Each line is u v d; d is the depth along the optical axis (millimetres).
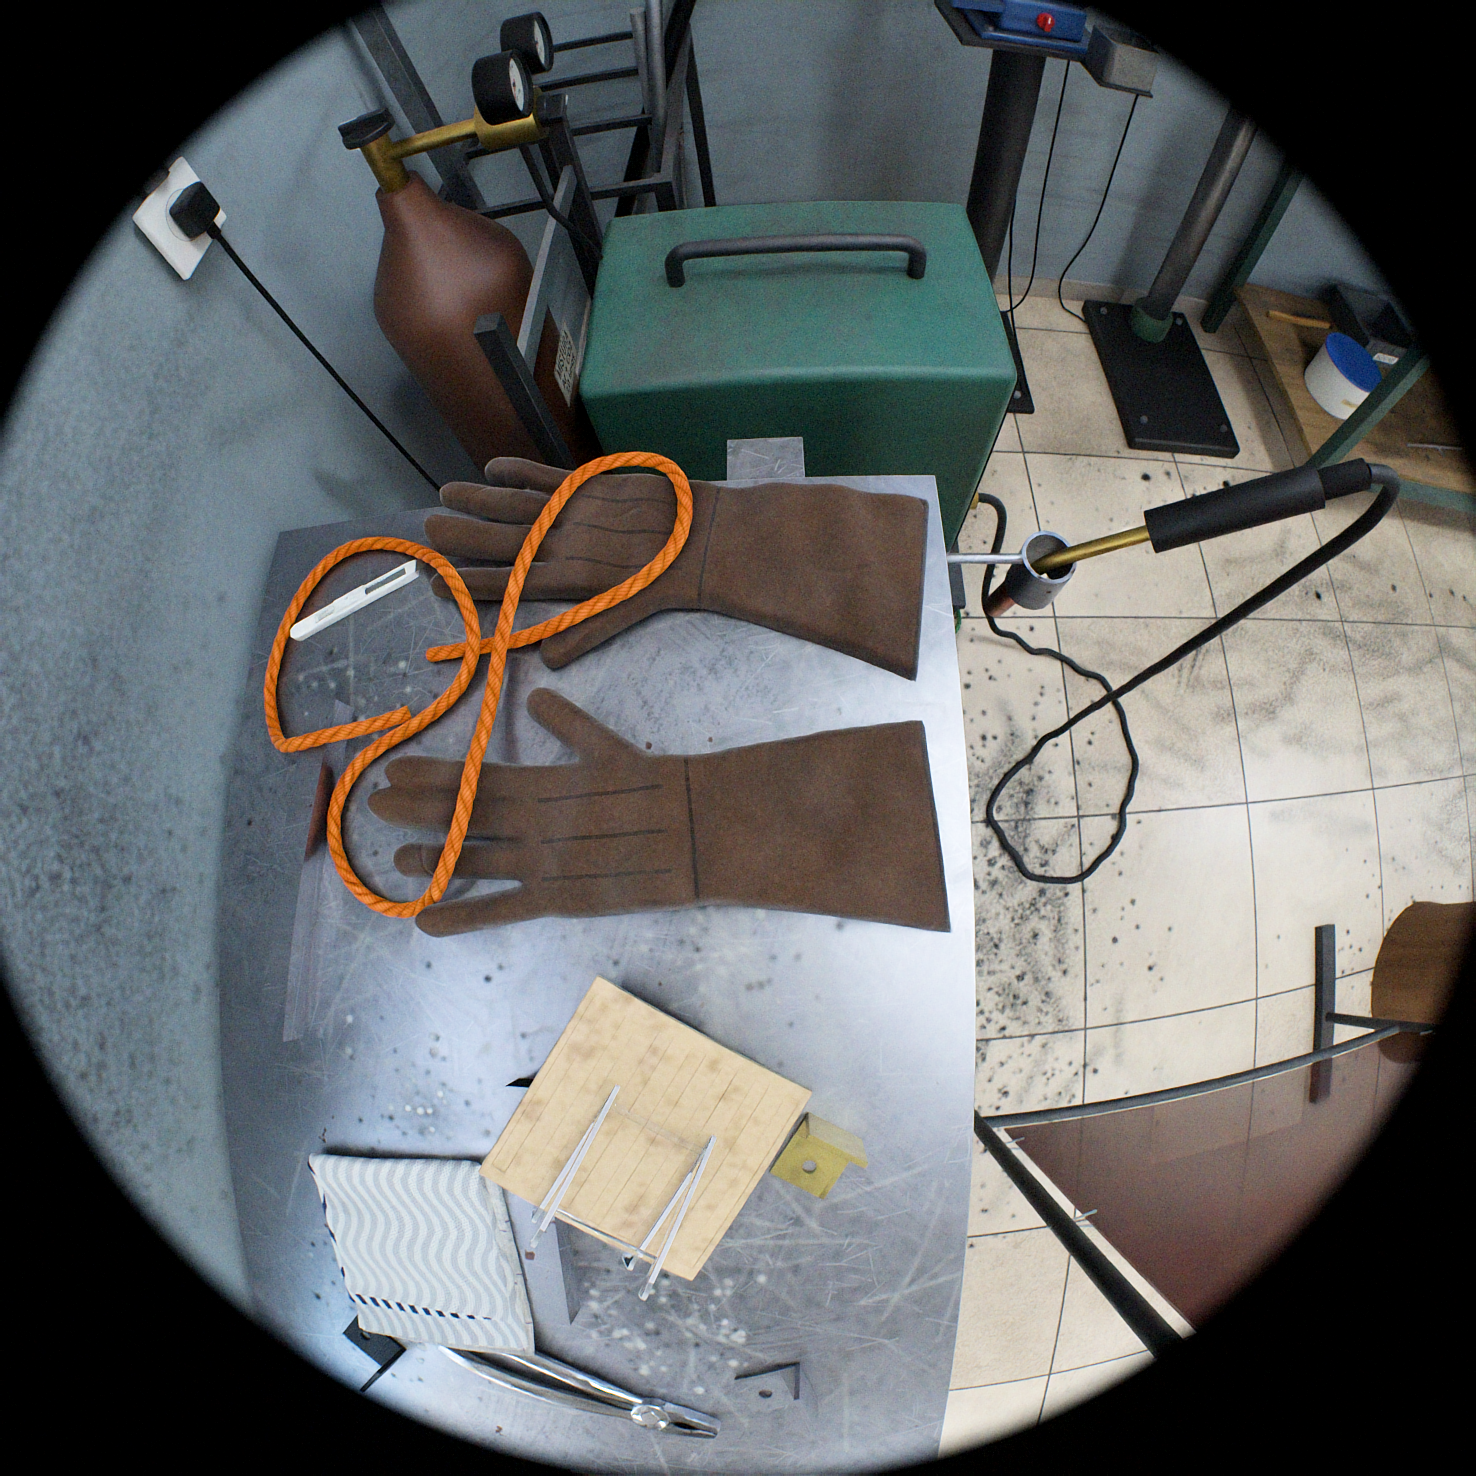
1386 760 1166
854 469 715
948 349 570
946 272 599
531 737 476
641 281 628
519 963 434
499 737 478
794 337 588
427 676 497
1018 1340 941
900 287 597
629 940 433
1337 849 1135
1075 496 1408
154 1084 368
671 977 424
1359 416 982
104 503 366
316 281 586
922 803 416
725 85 1063
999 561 480
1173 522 406
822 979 415
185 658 465
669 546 468
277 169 476
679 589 471
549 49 409
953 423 630
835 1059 400
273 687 502
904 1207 367
